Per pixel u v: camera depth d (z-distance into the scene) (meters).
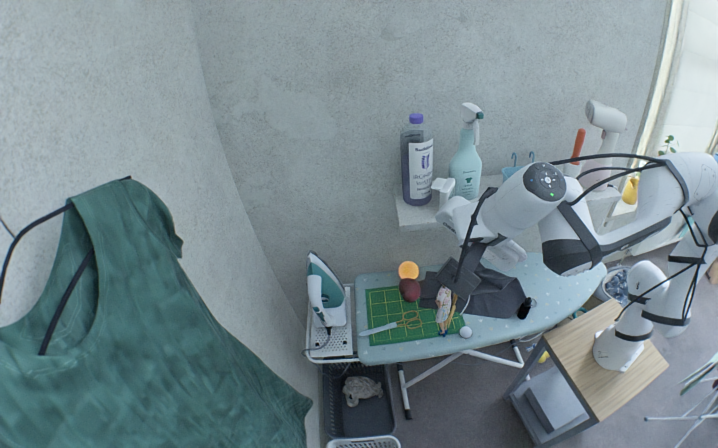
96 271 0.201
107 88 0.267
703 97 1.480
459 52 0.712
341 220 0.937
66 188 0.193
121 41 0.278
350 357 1.441
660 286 0.644
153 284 0.297
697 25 1.164
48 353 0.091
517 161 0.944
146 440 0.167
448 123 0.822
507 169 0.870
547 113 0.863
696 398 1.136
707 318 1.610
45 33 0.112
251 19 0.550
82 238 0.188
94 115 0.245
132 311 0.241
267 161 0.768
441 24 0.662
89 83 0.224
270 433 0.492
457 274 0.455
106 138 0.277
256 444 0.423
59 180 0.180
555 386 1.207
